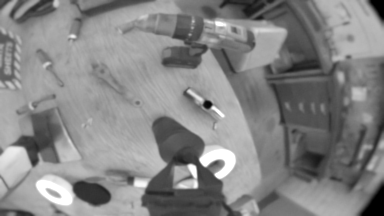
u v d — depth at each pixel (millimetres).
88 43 320
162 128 268
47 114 290
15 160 116
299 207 1023
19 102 266
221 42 190
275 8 1045
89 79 331
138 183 335
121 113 359
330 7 380
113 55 342
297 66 1383
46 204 852
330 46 728
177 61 334
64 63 307
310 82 888
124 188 370
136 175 378
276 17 1117
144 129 376
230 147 451
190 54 308
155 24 161
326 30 595
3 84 181
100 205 345
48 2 240
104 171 352
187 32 171
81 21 302
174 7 370
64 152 306
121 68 351
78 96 327
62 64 305
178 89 392
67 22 289
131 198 377
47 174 296
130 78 359
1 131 234
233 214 260
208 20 165
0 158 90
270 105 1517
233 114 442
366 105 478
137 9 342
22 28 229
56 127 299
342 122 819
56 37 287
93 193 317
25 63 262
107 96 347
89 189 313
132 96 357
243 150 469
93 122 341
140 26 164
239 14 1349
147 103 374
